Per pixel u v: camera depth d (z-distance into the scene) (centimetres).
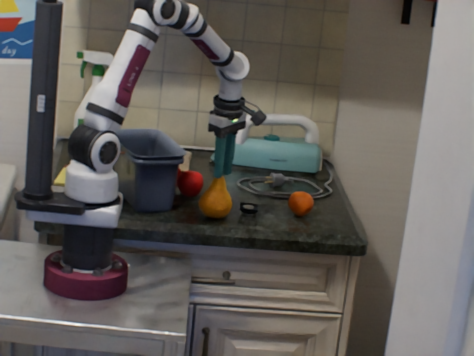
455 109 128.5
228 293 270.8
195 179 276.3
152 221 263.4
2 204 282.3
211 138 319.0
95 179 229.9
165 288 243.9
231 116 257.6
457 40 127.7
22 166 319.0
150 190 266.5
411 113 321.2
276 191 292.4
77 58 310.2
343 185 326.2
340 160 324.0
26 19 306.9
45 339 224.4
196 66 312.8
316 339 275.6
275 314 273.4
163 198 268.5
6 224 290.9
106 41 309.3
